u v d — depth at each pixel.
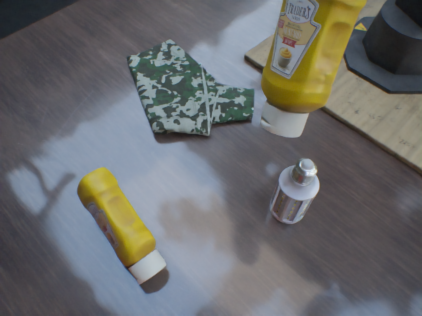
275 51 0.314
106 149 0.560
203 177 0.533
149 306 0.436
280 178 0.443
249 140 0.570
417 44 0.572
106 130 0.580
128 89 0.628
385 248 0.476
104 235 0.484
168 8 0.754
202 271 0.459
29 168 0.540
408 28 0.578
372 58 0.636
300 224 0.494
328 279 0.454
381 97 0.607
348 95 0.609
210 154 0.556
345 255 0.471
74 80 0.639
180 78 0.632
